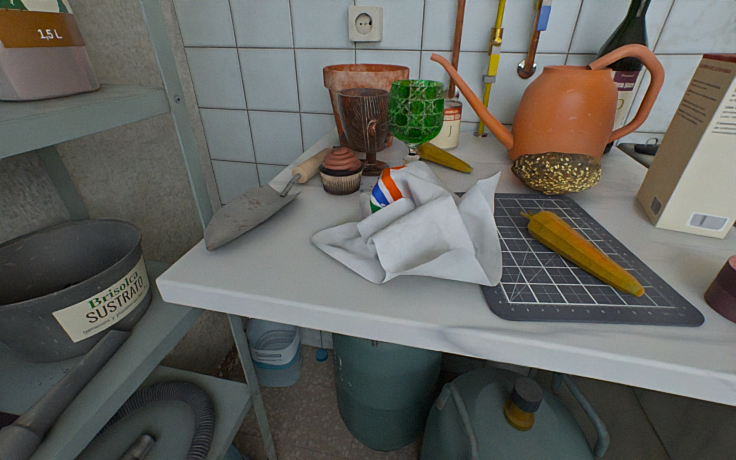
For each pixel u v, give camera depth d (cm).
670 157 40.4
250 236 38.1
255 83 84.0
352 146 52.5
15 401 39.7
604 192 49.0
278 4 74.0
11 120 28.2
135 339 47.3
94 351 41.8
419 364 76.0
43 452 35.0
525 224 40.0
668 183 39.4
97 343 42.7
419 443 99.5
